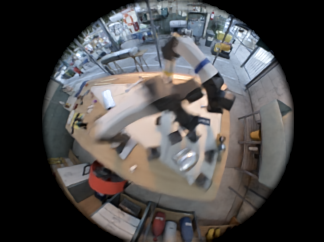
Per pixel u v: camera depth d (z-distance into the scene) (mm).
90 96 775
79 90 934
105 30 1171
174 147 483
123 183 695
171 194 392
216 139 449
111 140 185
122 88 694
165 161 463
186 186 399
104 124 147
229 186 889
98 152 527
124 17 1752
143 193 1035
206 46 2107
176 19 1989
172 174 434
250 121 1005
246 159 846
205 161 433
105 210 479
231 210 703
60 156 1043
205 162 431
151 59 2032
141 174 451
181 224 607
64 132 1224
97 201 741
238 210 663
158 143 501
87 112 648
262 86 904
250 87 1272
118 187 626
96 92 769
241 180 878
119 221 414
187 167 326
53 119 873
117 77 778
